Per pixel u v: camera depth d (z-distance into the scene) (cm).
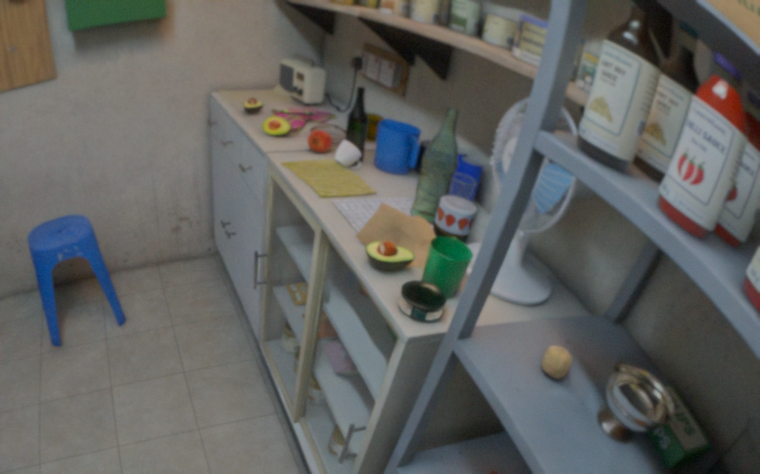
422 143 108.6
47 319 186.5
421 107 114.2
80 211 192.9
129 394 180.5
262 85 163.5
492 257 56.6
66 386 182.9
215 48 145.4
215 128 167.7
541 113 38.5
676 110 28.9
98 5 109.9
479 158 100.9
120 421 173.3
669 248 30.5
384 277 84.8
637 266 66.0
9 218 183.7
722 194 24.3
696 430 56.6
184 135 176.0
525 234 77.4
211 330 200.7
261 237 145.1
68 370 187.7
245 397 180.1
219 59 149.9
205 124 173.9
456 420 103.9
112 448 166.7
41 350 194.6
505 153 67.2
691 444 55.0
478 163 97.4
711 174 23.6
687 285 58.3
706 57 25.8
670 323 64.7
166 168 187.3
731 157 20.4
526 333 71.9
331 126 135.9
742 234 29.3
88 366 188.9
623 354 71.1
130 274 224.4
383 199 103.3
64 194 183.4
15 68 128.7
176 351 193.4
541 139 40.6
